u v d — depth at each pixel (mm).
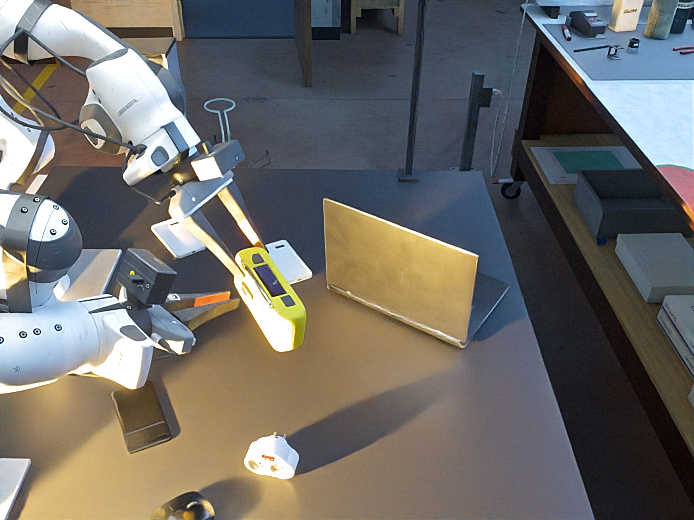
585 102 3136
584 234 2560
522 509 1135
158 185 1947
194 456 1210
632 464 2162
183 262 1661
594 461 2169
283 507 1132
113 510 1121
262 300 1018
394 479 1179
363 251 1441
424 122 4111
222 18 5611
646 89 2219
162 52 3026
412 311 1460
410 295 1434
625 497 2065
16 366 704
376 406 1309
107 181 1961
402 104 4313
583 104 3142
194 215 1005
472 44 5212
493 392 1342
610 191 2736
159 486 1159
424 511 1130
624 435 2254
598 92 2192
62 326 750
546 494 1159
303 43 4407
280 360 1402
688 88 2233
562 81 3067
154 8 5029
